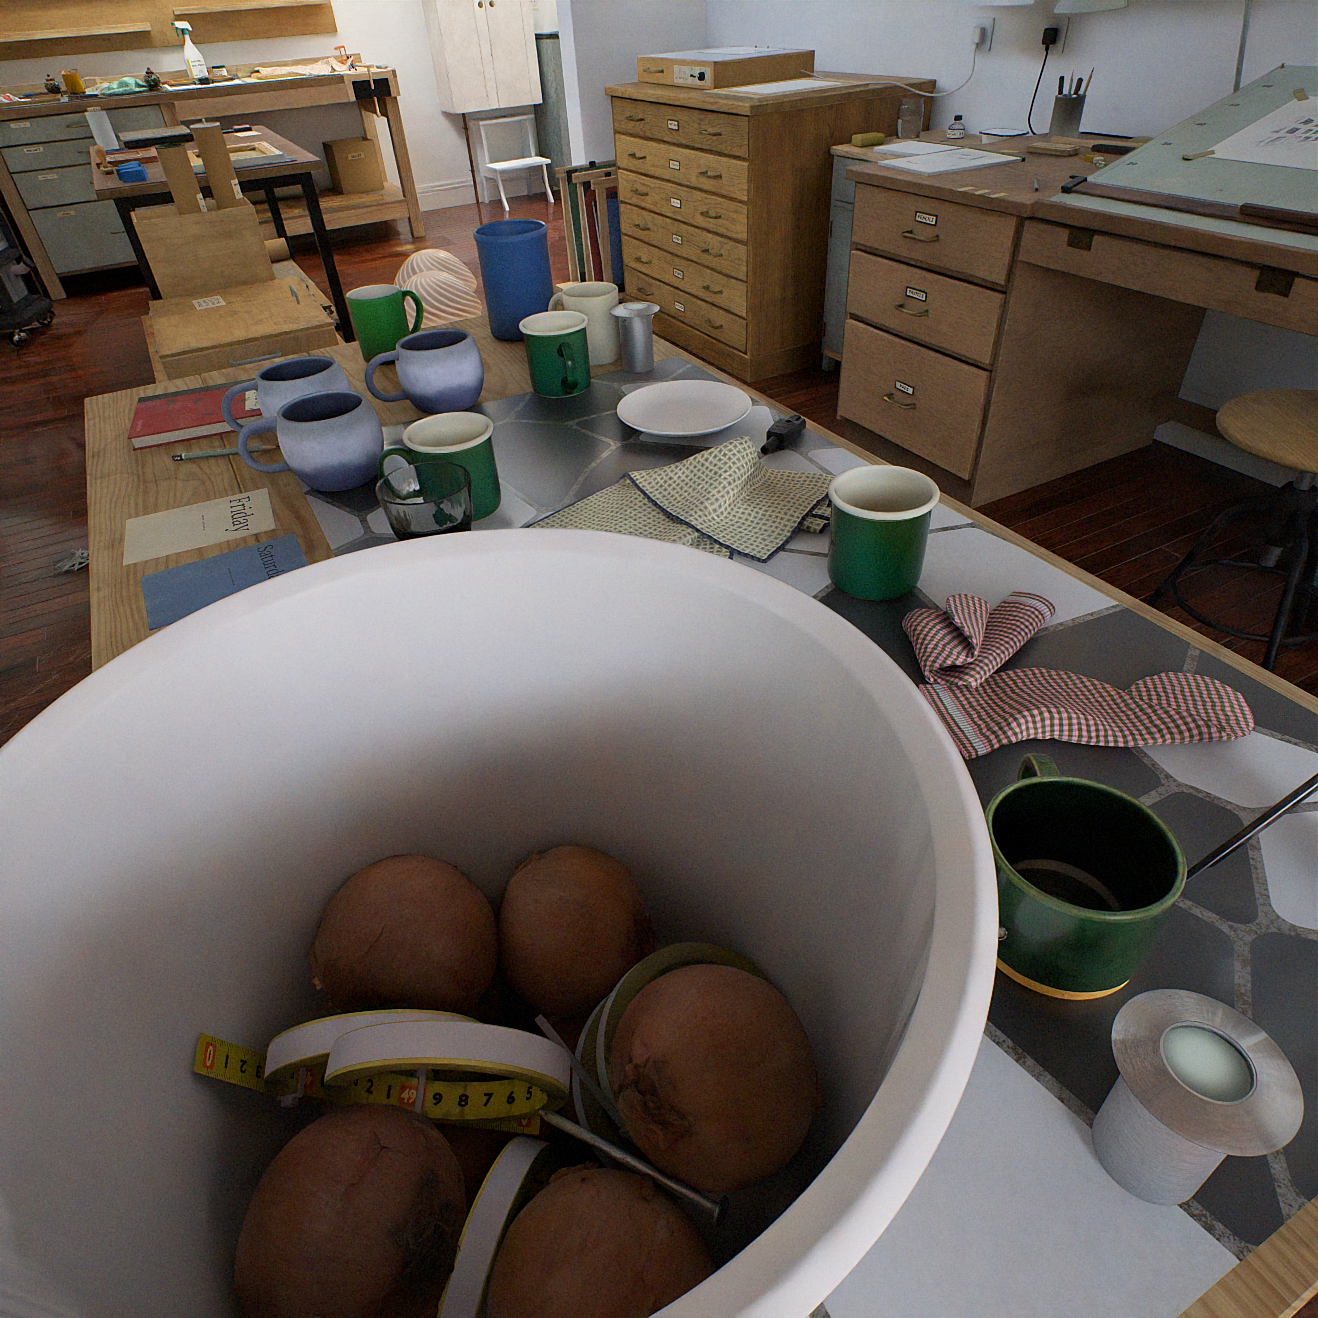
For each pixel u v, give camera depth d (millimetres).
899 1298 357
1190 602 1967
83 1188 230
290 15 5085
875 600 746
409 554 328
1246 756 580
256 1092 348
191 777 305
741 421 1056
